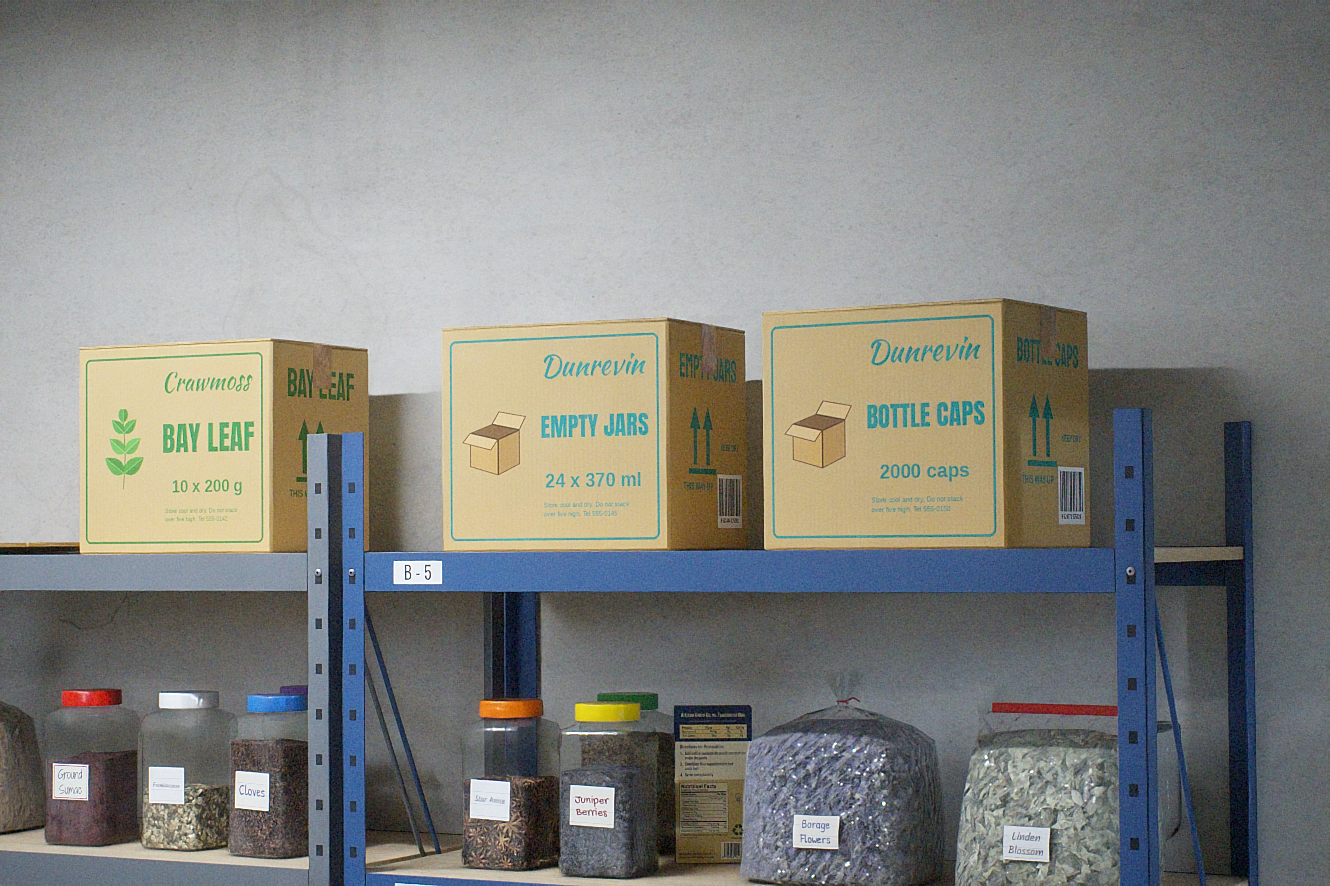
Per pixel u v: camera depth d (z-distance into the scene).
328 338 4.103
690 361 3.477
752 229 3.766
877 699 3.657
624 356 3.441
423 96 4.033
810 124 3.728
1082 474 3.366
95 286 4.322
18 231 4.402
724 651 3.769
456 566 3.450
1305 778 3.378
